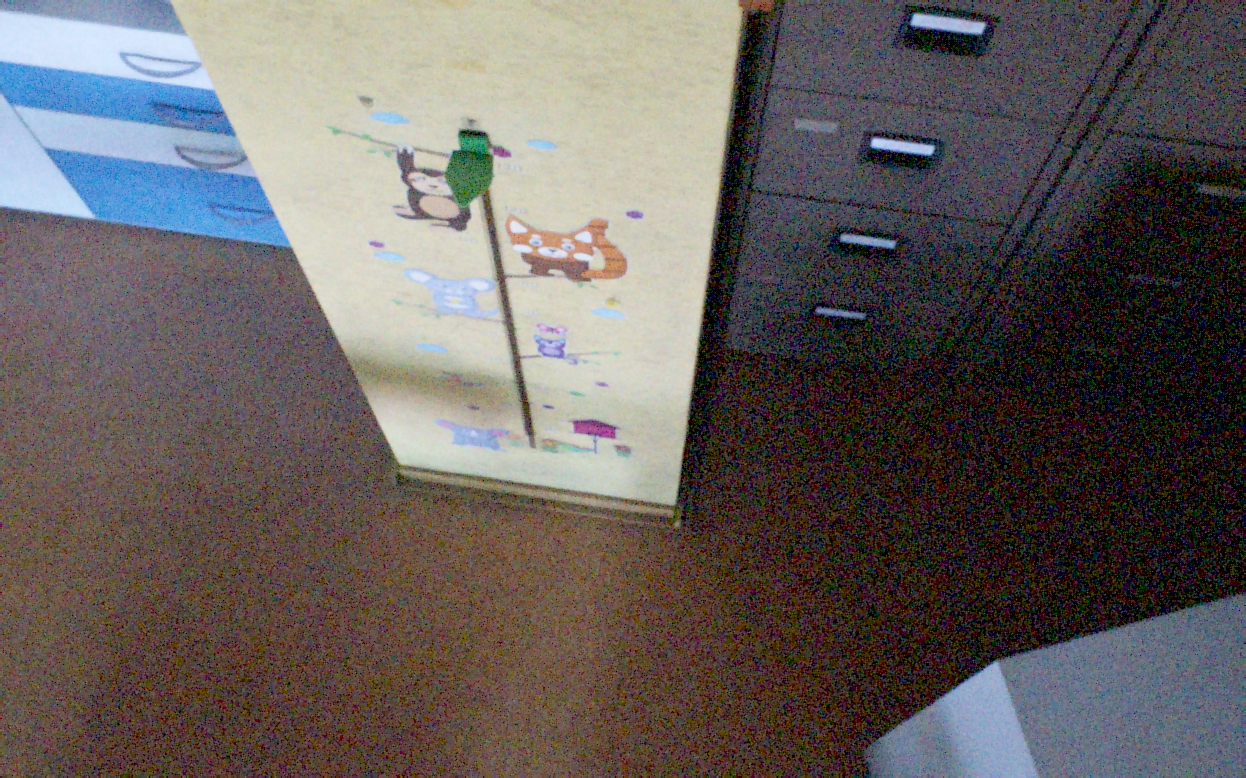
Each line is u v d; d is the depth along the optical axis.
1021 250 2.293
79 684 2.673
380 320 2.048
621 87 1.371
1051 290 2.410
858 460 2.806
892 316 2.605
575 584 2.731
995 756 1.787
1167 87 1.825
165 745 2.640
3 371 2.859
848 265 2.435
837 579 2.735
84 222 2.957
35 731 2.647
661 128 1.431
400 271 1.870
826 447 2.813
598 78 1.362
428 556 2.747
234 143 2.444
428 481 2.787
